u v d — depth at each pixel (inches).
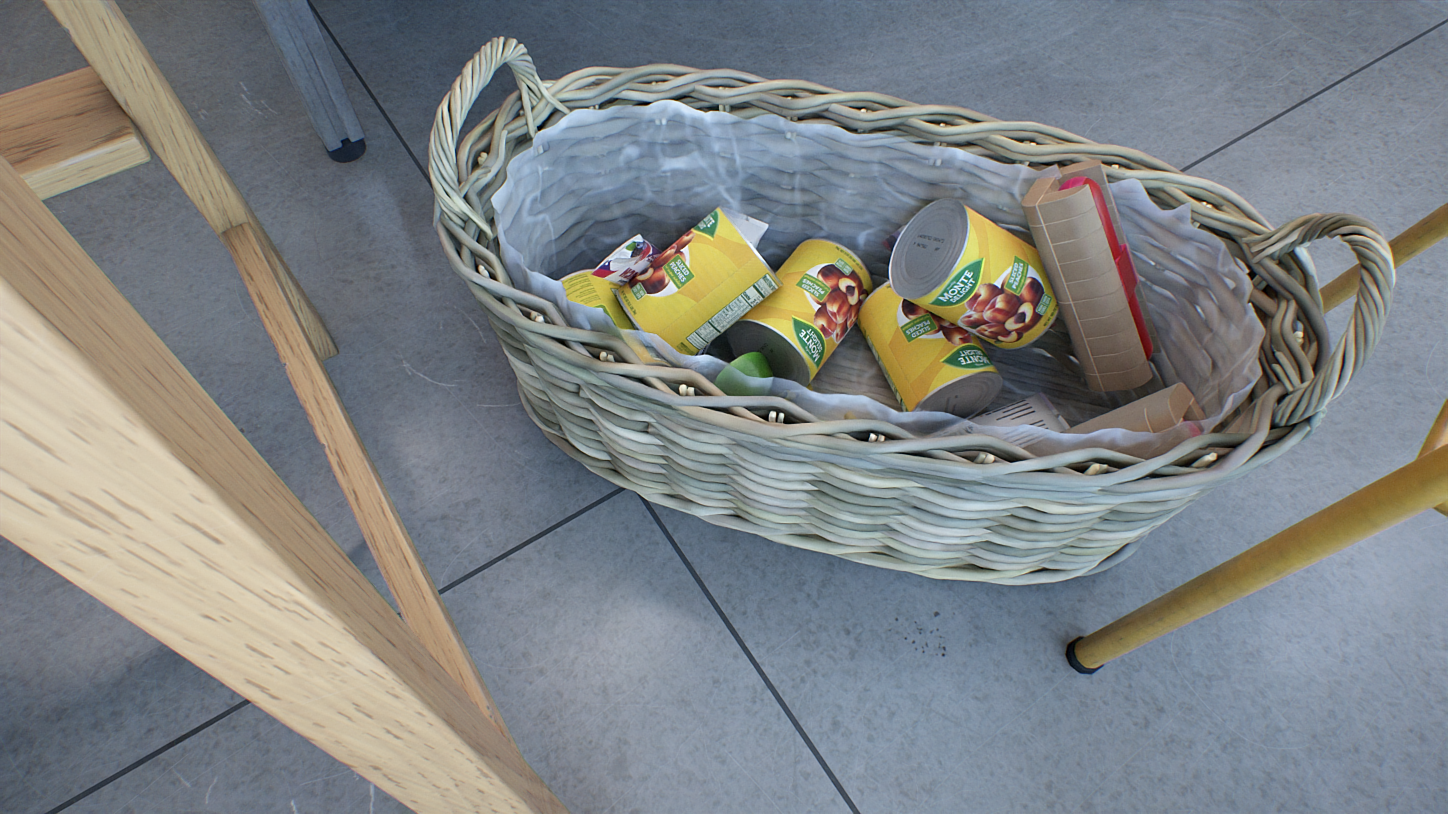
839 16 39.64
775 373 26.98
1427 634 24.63
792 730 22.99
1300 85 37.58
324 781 22.12
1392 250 26.46
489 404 28.24
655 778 22.30
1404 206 33.75
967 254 22.59
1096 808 22.07
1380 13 40.49
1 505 4.57
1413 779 22.56
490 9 39.53
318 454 27.16
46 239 4.83
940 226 23.65
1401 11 40.60
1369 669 24.07
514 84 36.75
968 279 22.90
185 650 6.10
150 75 17.78
